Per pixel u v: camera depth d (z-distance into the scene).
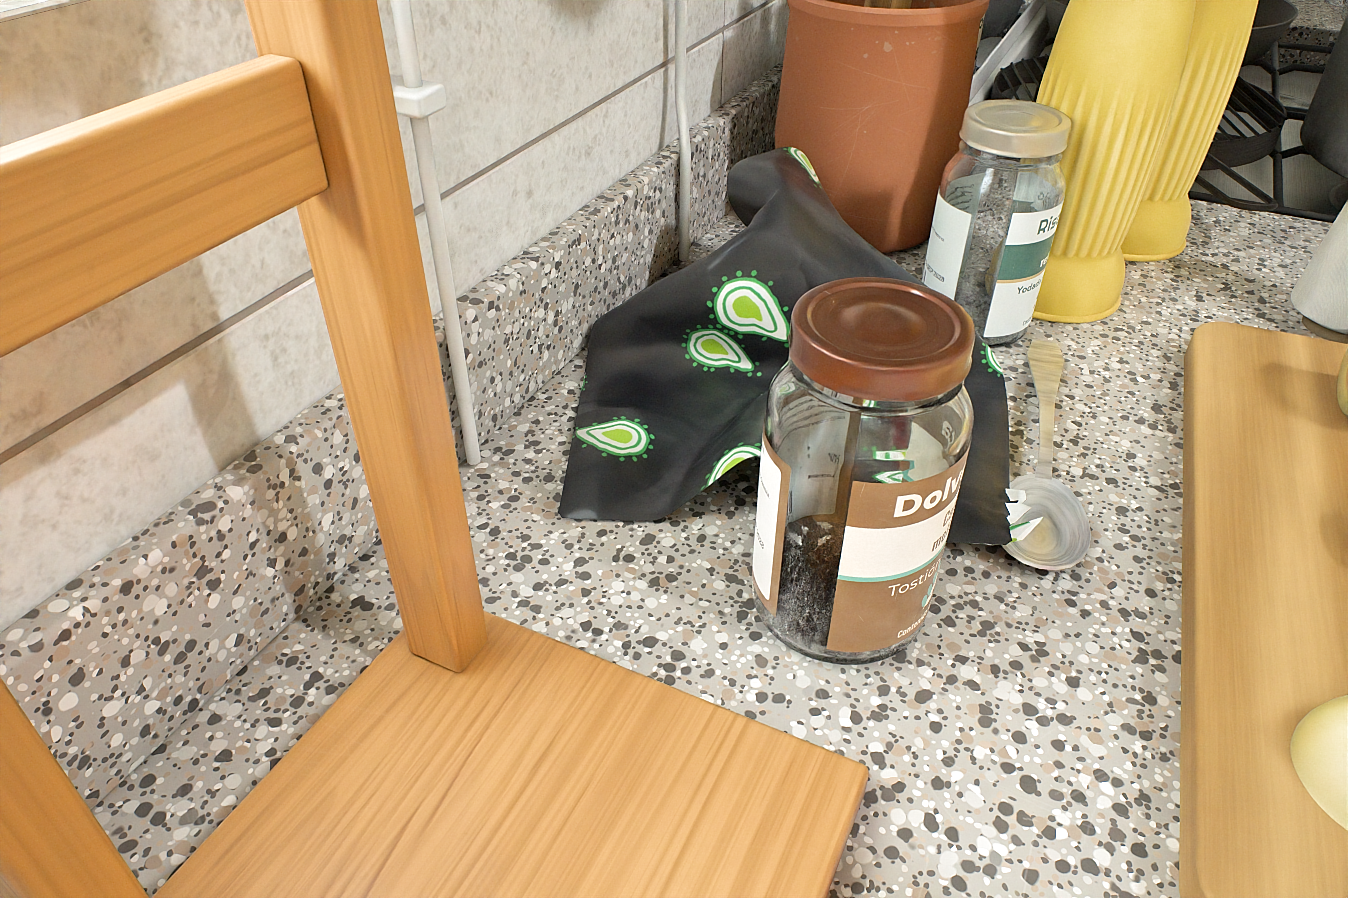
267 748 0.322
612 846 0.279
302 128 0.209
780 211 0.463
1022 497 0.403
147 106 0.179
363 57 0.209
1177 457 0.450
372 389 0.259
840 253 0.473
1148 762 0.320
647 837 0.281
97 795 0.303
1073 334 0.537
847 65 0.539
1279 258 0.612
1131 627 0.367
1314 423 0.441
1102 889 0.285
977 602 0.376
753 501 0.423
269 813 0.286
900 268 0.492
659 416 0.463
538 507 0.420
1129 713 0.335
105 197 0.173
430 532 0.286
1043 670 0.350
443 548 0.294
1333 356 0.487
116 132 0.171
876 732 0.329
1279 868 0.272
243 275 0.318
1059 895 0.284
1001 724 0.331
